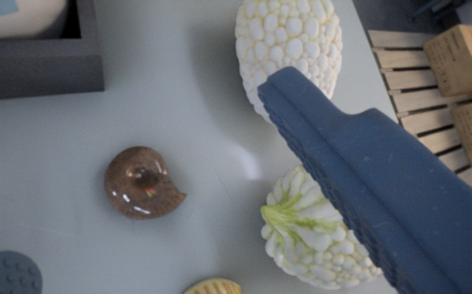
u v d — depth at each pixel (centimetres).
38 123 17.2
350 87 29.7
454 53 149.7
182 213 19.4
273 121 7.1
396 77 145.1
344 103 28.7
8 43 13.2
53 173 16.9
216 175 21.1
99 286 16.3
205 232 19.7
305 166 6.5
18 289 7.6
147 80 20.8
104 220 17.3
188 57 22.7
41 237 15.8
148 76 20.9
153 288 17.5
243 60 20.6
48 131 17.3
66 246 16.2
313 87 5.8
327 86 19.2
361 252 15.0
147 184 16.9
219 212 20.5
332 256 15.2
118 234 17.5
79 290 15.9
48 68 14.8
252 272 20.3
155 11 22.5
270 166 23.2
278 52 18.1
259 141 23.4
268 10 18.6
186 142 20.8
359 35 32.7
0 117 16.4
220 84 23.3
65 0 14.9
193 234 19.3
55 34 15.6
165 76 21.5
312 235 15.2
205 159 21.1
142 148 17.7
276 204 17.2
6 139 16.3
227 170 21.6
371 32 146.3
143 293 17.2
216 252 19.6
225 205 20.8
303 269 15.7
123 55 20.5
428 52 162.2
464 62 146.1
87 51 14.6
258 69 19.3
